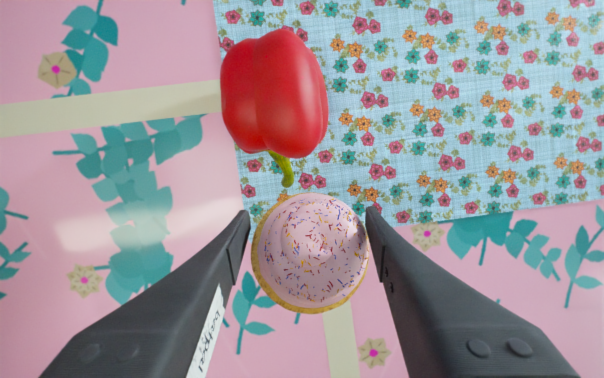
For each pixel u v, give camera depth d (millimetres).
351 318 260
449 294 82
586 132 251
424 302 79
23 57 235
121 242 249
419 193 251
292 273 128
